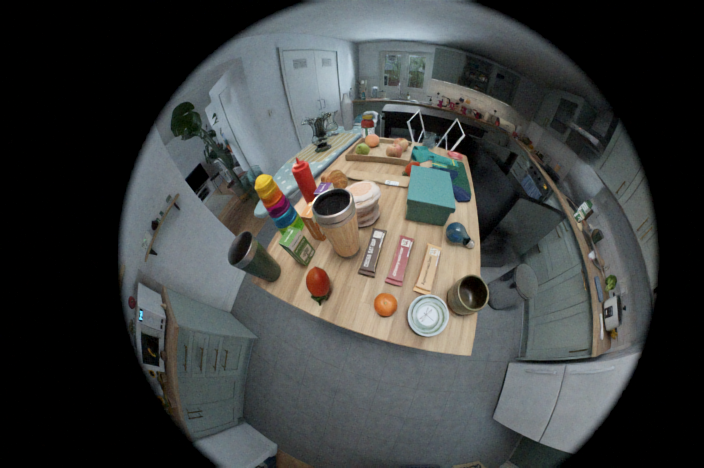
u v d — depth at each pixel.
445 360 1.027
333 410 0.794
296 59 0.482
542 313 0.856
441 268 0.399
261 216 0.525
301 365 0.955
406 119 1.315
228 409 0.361
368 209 0.396
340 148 0.761
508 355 0.997
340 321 0.331
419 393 0.901
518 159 1.451
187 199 0.416
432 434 0.689
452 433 0.673
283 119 1.020
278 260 0.393
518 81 0.682
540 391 0.429
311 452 0.493
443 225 0.458
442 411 0.807
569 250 0.676
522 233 0.849
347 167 0.601
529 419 0.334
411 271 0.393
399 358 1.040
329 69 0.989
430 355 1.050
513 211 0.682
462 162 0.678
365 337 1.109
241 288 1.198
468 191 0.551
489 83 1.034
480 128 1.220
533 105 0.998
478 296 0.333
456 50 0.724
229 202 1.866
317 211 0.271
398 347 1.081
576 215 0.587
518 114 1.377
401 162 0.597
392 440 0.669
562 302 0.661
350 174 0.558
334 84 1.307
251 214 1.678
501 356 1.001
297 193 1.830
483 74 0.960
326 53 0.683
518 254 1.131
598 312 0.280
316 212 0.263
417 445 0.631
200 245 0.657
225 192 2.060
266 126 0.878
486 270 1.393
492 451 0.428
